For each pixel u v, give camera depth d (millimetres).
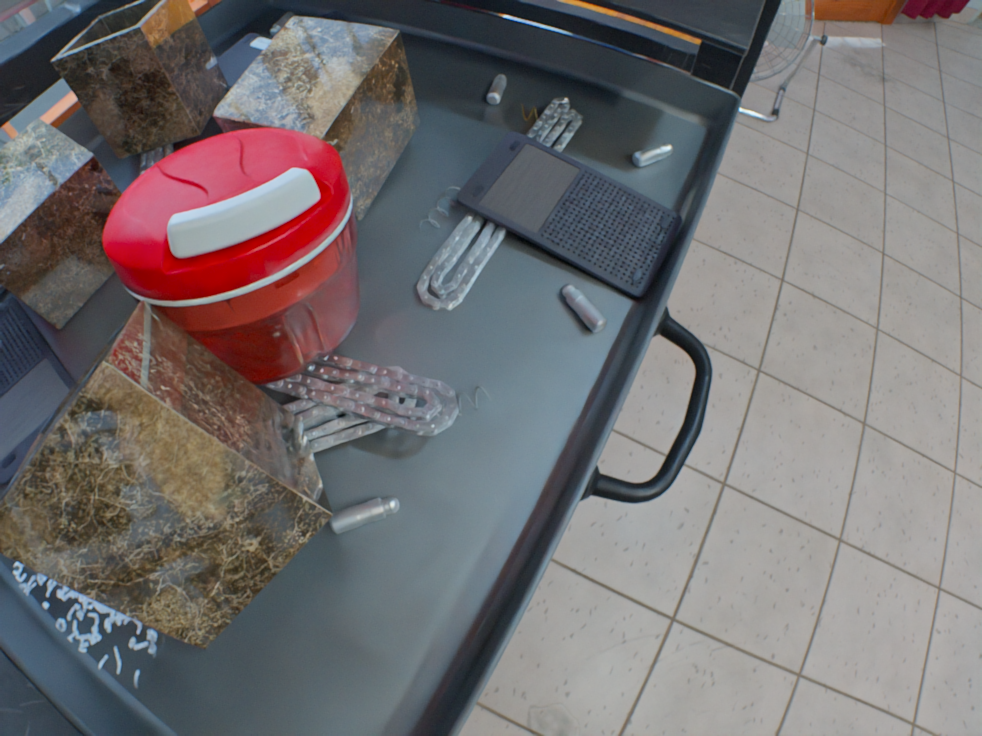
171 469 164
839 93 1653
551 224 343
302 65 302
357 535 268
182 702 226
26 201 266
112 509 159
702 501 1004
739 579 931
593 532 982
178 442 163
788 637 874
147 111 360
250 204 201
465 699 207
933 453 1028
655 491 254
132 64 324
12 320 322
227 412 196
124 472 157
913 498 983
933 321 1194
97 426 148
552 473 282
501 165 360
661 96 416
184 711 224
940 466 1013
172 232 192
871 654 843
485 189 351
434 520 271
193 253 200
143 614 176
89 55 311
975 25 2027
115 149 384
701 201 324
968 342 1164
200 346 232
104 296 339
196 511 173
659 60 505
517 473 282
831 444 1049
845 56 1791
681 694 841
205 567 182
